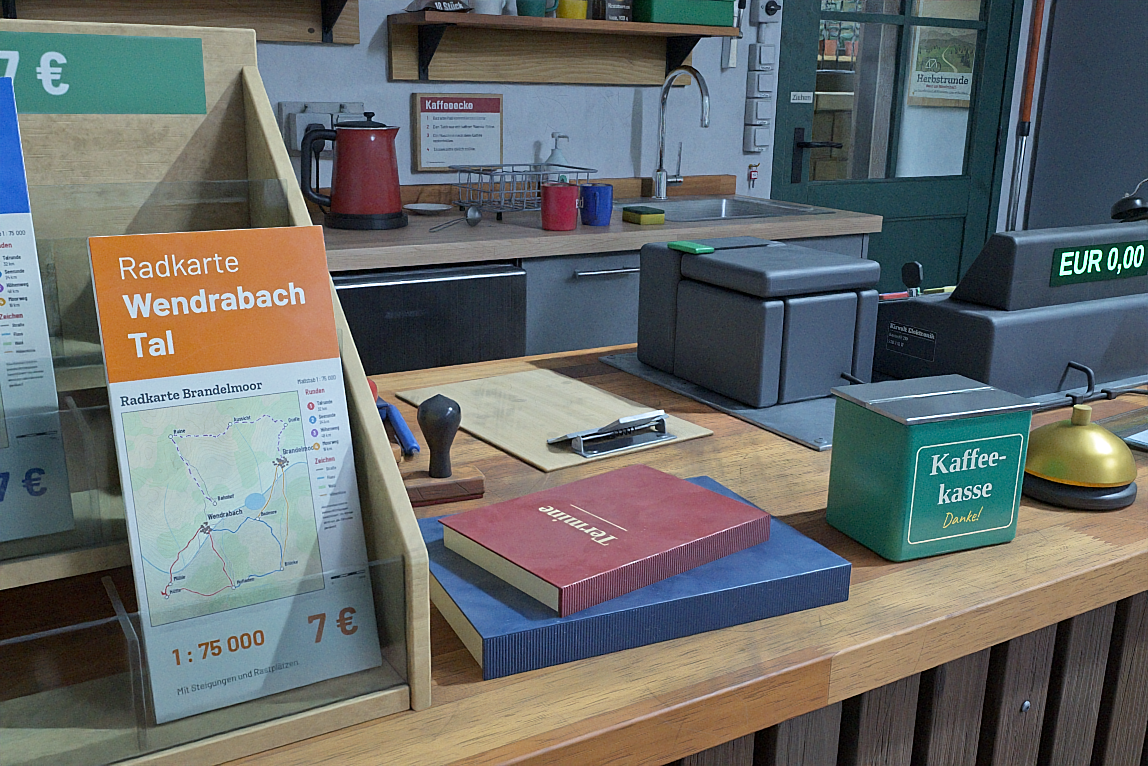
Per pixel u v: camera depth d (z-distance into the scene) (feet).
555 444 2.800
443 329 7.301
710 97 10.485
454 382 3.395
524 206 8.425
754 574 1.934
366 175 7.639
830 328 3.193
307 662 1.610
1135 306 3.479
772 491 2.538
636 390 3.347
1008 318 3.181
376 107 8.822
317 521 1.629
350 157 7.620
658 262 3.439
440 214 8.665
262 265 1.609
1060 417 3.158
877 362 3.541
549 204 7.795
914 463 2.110
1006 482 2.221
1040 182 12.988
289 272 1.629
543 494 2.143
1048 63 12.857
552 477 2.600
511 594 1.841
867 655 1.863
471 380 3.378
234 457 1.574
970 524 2.211
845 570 1.983
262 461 1.594
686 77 10.172
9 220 1.603
